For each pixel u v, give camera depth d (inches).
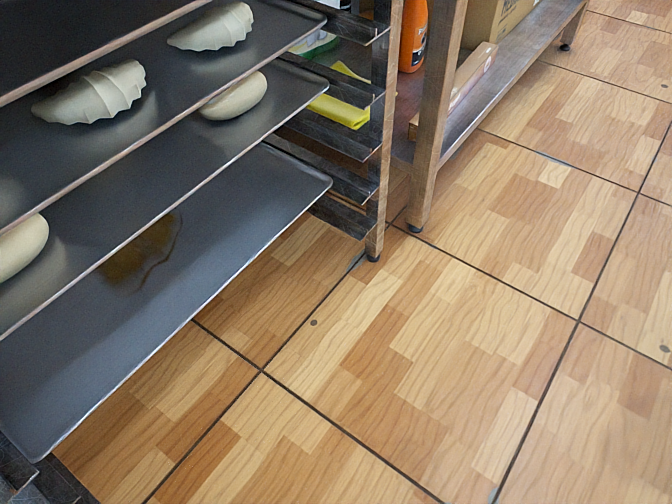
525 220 46.05
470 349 37.45
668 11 73.39
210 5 27.78
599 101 58.44
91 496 25.83
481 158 51.71
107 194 23.56
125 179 24.24
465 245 44.07
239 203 34.11
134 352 26.80
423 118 35.63
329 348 37.45
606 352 37.33
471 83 45.19
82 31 17.88
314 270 42.21
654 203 47.55
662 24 70.78
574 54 65.33
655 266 42.63
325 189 34.48
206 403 34.66
